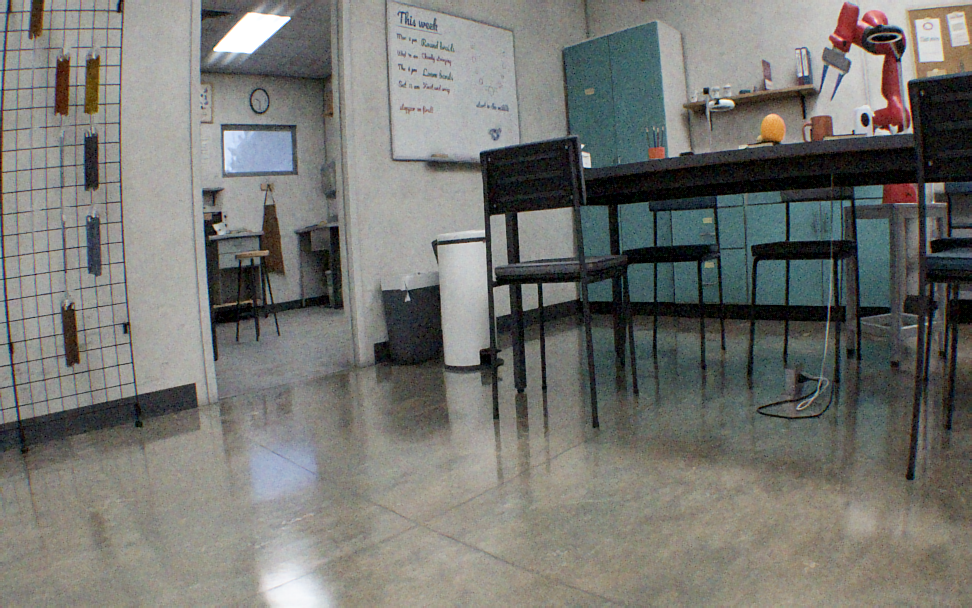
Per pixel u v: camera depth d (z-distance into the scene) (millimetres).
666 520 1305
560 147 1990
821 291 3455
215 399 2815
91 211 2204
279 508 1539
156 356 2594
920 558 907
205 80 7042
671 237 4299
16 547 1186
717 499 1366
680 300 4222
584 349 3453
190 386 2723
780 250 2331
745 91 4023
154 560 1218
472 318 3175
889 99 2293
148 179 2542
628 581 1082
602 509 1408
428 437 2097
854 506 1179
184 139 2671
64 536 1290
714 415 2001
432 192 3868
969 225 2795
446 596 1096
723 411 2030
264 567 1218
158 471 1830
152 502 1563
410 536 1358
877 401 1847
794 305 3664
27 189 2087
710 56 4335
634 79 4367
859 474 1331
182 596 1076
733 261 3895
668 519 1308
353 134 3404
